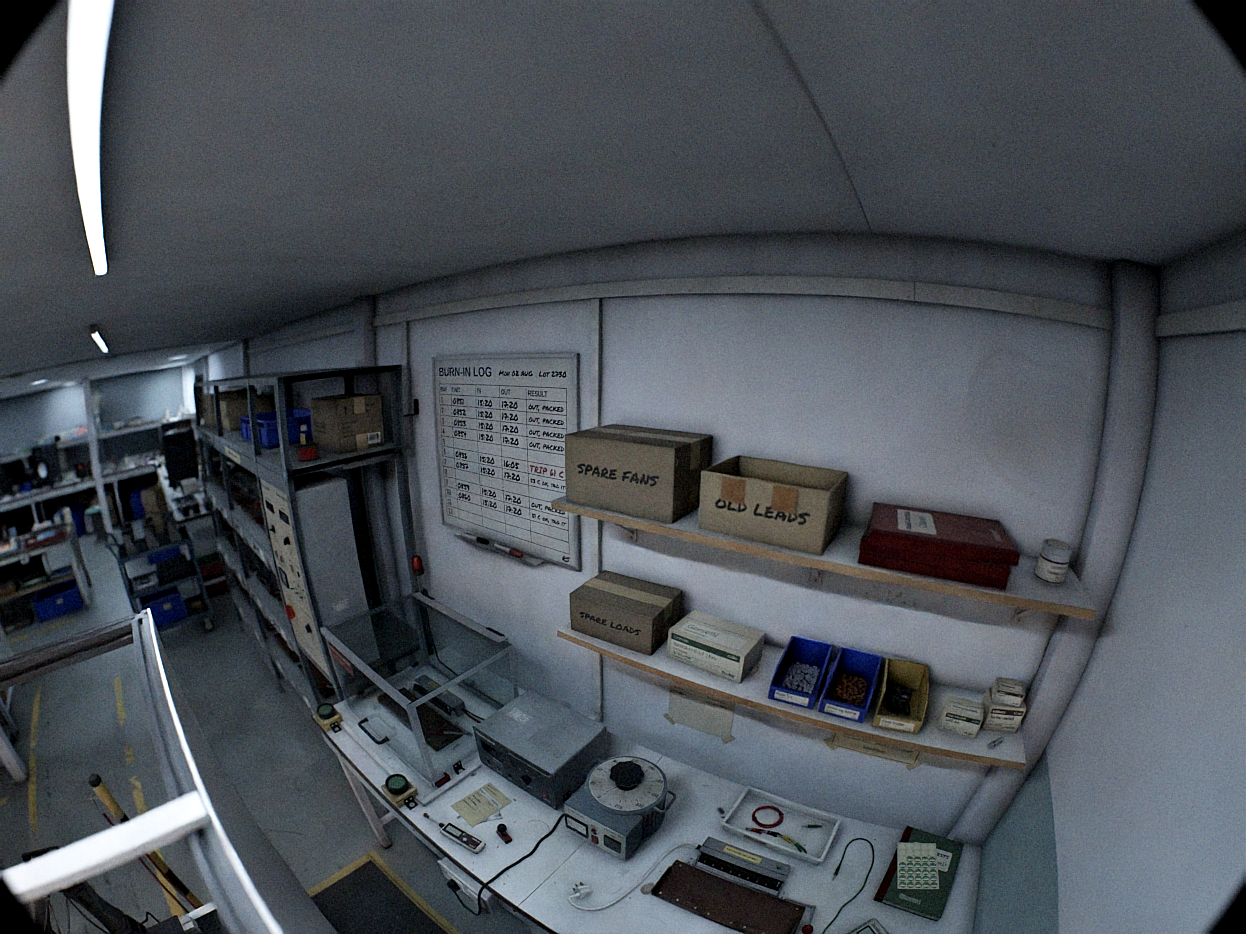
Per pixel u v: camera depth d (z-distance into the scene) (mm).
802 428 1040
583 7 252
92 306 787
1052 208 458
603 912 833
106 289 696
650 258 1151
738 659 1024
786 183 644
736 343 1083
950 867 793
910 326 862
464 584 1859
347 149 455
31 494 3286
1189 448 417
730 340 1089
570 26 277
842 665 1032
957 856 820
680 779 1284
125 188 322
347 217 737
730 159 573
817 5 222
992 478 822
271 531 1642
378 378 1941
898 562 771
